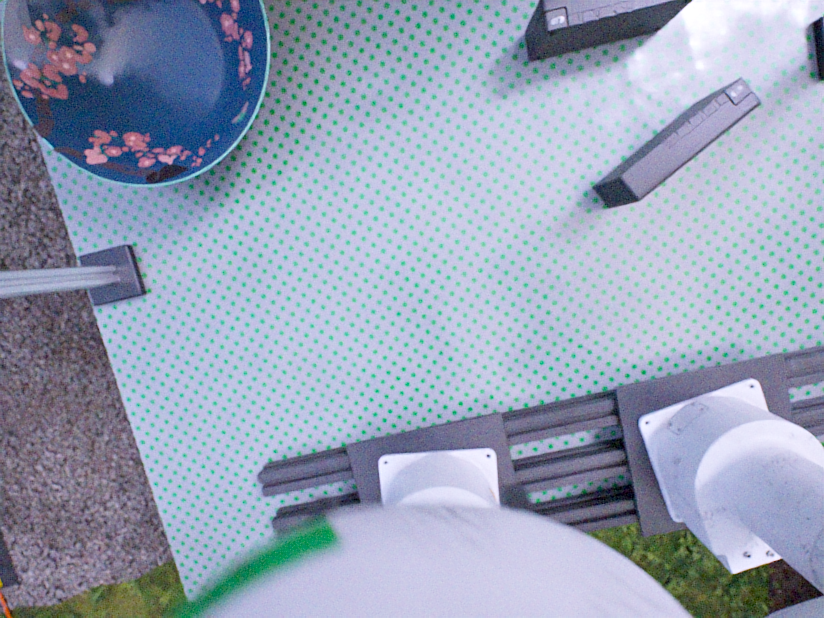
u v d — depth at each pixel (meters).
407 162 0.493
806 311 0.498
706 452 0.409
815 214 0.485
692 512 0.435
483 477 0.478
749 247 0.492
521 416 0.501
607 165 0.486
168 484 0.552
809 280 0.494
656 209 0.490
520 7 0.468
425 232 0.502
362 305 0.515
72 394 1.393
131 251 0.510
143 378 0.536
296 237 0.508
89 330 1.364
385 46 0.478
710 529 0.418
